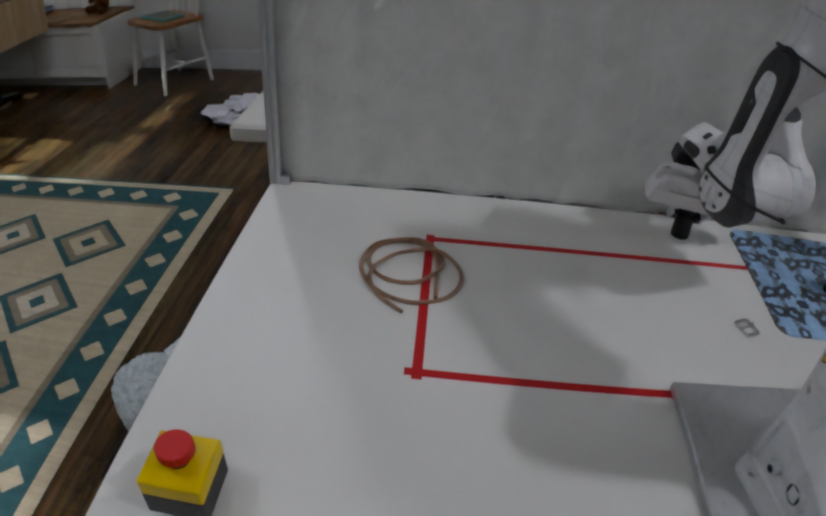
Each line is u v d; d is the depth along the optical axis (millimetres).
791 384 744
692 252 1009
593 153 1073
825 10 588
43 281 2072
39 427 1529
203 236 2359
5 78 3929
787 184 734
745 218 745
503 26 962
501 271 943
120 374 1513
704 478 608
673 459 648
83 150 3011
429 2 956
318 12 980
